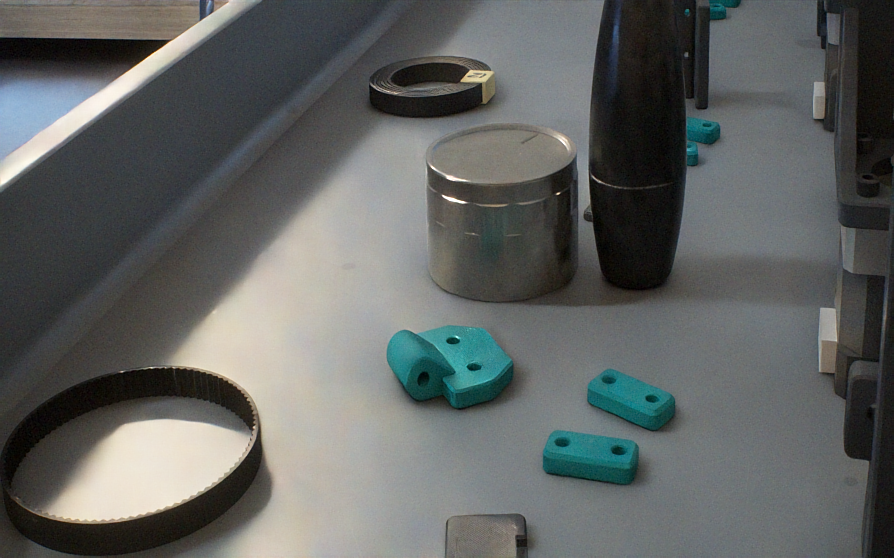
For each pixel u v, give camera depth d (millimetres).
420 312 347
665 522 261
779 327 331
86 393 308
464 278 352
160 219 397
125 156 374
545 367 319
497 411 302
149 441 297
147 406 310
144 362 330
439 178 350
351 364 324
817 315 335
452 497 273
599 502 269
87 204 354
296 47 502
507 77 525
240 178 440
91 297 356
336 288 362
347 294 359
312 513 270
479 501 271
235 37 446
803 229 383
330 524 266
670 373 313
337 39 548
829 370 308
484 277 349
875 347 293
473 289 351
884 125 317
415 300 354
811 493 267
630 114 334
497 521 260
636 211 341
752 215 394
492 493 273
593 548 255
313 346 333
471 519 261
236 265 379
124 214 375
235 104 449
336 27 546
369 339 335
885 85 314
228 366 326
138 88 380
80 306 351
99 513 272
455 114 488
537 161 355
